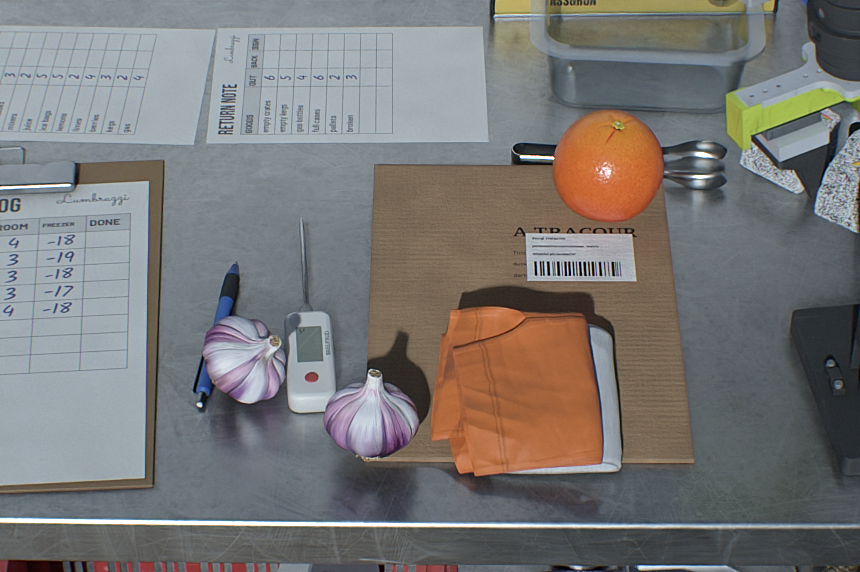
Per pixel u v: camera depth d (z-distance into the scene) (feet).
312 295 5.163
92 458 4.762
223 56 5.844
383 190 5.419
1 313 5.098
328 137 5.592
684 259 5.257
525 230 5.310
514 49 5.870
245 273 5.219
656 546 4.682
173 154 5.545
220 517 4.656
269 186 5.453
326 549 4.696
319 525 4.651
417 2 6.028
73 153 5.549
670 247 5.266
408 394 4.904
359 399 4.681
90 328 5.061
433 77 5.777
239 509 4.673
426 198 5.397
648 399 4.893
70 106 5.687
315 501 4.690
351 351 5.026
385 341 5.028
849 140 5.005
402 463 4.771
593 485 4.724
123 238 5.291
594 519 4.653
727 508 4.675
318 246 5.290
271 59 5.834
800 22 5.967
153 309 5.113
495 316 4.933
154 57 5.842
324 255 5.266
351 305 5.138
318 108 5.680
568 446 4.692
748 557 4.703
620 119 5.214
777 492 4.708
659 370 4.960
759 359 5.007
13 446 4.787
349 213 5.378
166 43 5.888
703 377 4.965
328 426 4.695
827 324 5.017
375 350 5.007
